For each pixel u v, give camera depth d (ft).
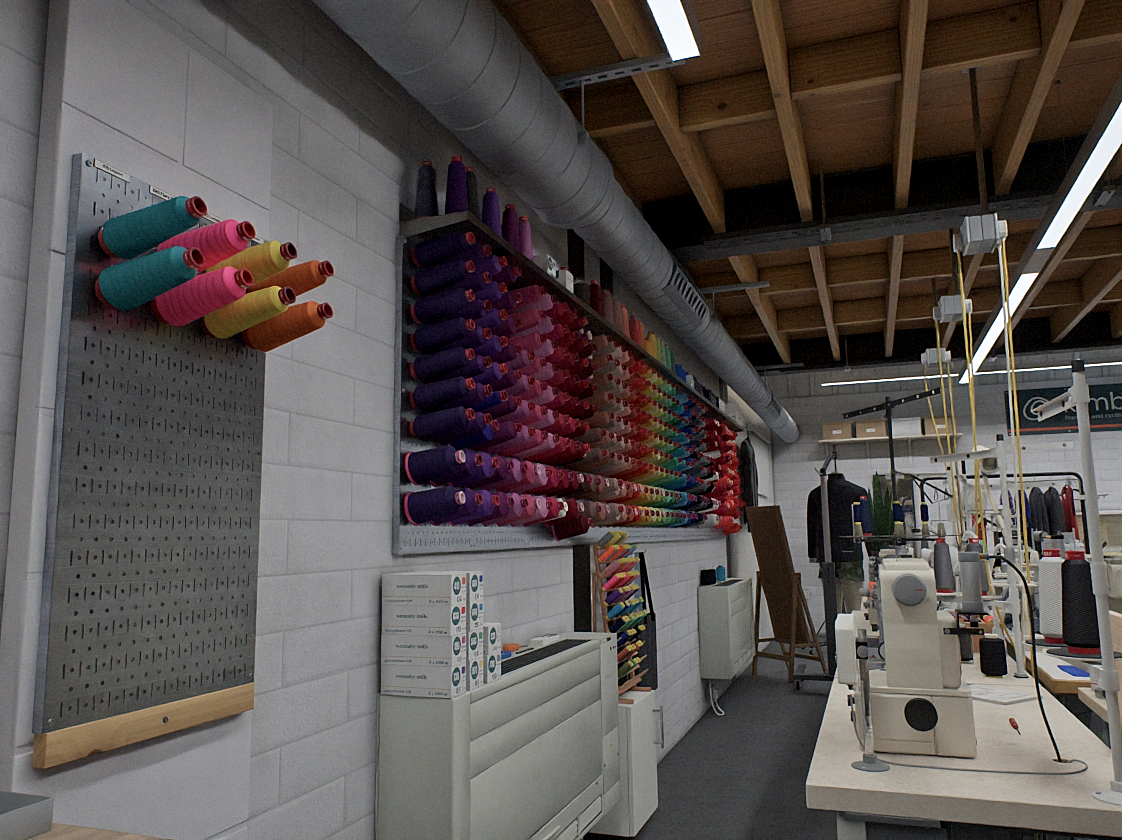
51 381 3.839
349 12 5.251
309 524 5.773
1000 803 4.178
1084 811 4.053
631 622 11.217
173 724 4.274
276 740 5.324
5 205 3.842
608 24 7.192
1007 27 8.036
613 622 11.707
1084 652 4.541
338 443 6.145
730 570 22.292
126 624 4.061
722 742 15.467
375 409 6.636
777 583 22.727
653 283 11.709
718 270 16.054
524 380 8.091
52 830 3.079
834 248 14.905
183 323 4.316
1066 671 7.590
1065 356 29.822
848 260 15.349
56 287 3.893
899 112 9.108
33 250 3.932
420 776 6.187
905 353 21.247
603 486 10.487
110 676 3.959
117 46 4.307
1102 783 4.427
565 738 8.295
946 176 11.563
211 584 4.684
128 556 4.097
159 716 4.195
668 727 14.903
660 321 16.352
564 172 7.842
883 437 30.484
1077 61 9.043
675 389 14.430
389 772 6.279
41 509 3.754
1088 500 4.364
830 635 20.049
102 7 4.235
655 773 11.337
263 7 5.652
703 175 10.700
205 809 4.541
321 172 6.163
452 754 6.128
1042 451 29.529
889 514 18.640
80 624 3.828
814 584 31.603
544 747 7.774
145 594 4.178
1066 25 7.304
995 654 7.578
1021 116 9.041
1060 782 4.455
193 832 4.453
